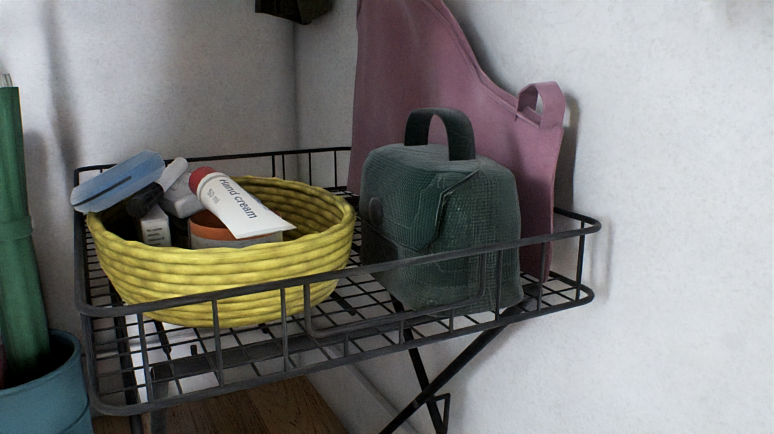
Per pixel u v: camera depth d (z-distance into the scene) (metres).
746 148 0.404
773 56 0.380
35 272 0.566
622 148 0.502
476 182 0.441
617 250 0.520
